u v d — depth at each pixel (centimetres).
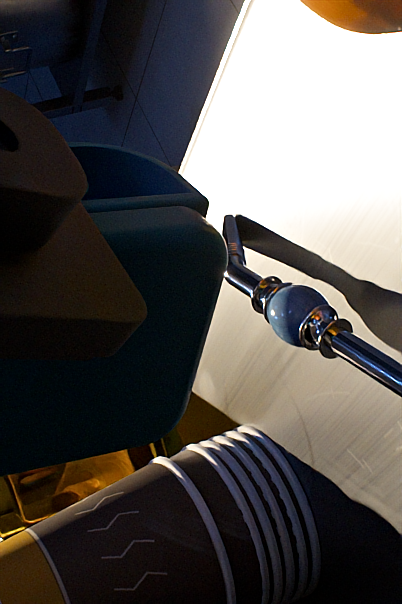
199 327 13.3
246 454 42.0
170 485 40.9
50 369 12.3
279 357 40.1
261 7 34.4
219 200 40.9
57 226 10.3
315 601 43.1
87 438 13.3
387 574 37.3
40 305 9.7
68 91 287.6
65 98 288.6
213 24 238.7
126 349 12.8
